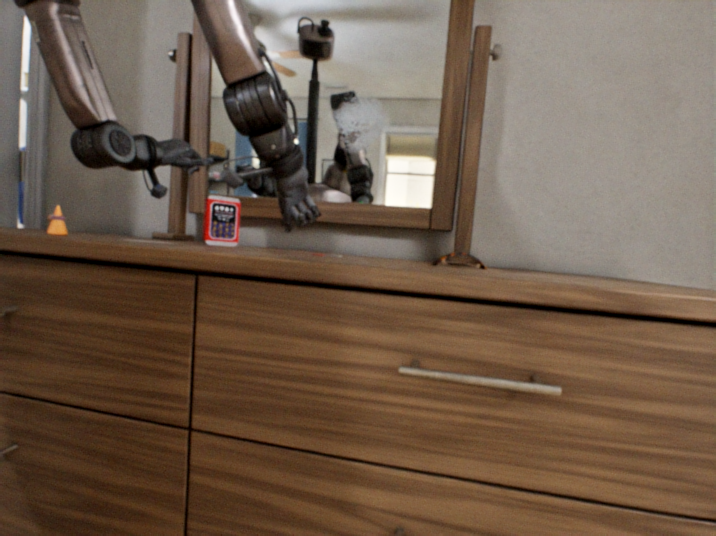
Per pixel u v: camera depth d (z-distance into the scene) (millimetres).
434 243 914
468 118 807
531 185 867
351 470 462
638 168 826
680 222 817
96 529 537
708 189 803
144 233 1055
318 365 462
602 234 846
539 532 425
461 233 822
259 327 473
